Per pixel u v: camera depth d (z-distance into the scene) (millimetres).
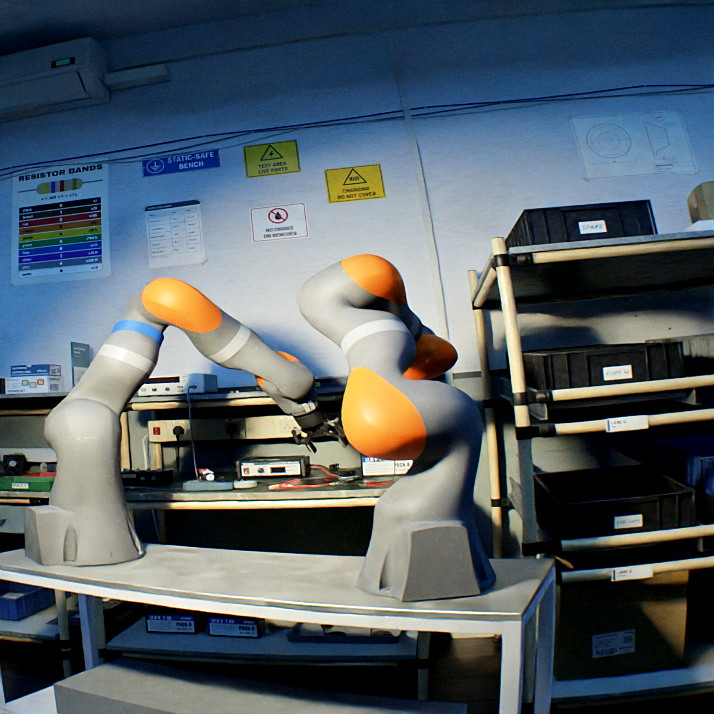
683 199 2196
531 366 1676
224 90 2780
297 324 2518
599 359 1416
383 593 1112
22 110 2958
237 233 2647
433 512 1135
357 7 2688
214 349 1780
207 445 2523
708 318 2102
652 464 2069
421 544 1078
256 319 2564
